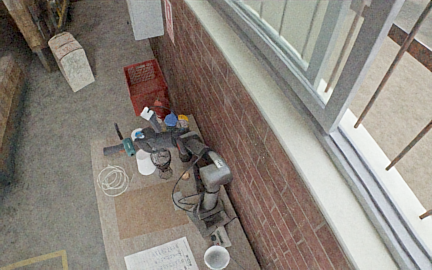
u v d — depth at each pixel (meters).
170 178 1.193
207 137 1.277
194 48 1.045
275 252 0.771
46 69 2.778
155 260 0.955
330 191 0.481
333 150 0.516
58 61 2.428
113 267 0.920
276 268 0.801
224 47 0.763
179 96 1.819
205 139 1.339
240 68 0.702
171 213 1.084
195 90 1.248
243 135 0.772
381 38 0.337
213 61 0.850
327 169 0.513
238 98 0.727
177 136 0.911
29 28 2.314
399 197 0.472
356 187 0.466
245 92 0.666
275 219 0.701
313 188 0.485
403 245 0.383
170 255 0.973
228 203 1.130
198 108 1.295
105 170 1.198
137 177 1.186
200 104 1.225
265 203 0.746
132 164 1.228
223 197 1.147
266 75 0.689
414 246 0.385
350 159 0.504
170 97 2.404
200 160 1.262
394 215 0.425
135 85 2.681
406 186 0.489
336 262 0.442
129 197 1.117
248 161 0.792
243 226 1.077
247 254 0.991
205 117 1.198
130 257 0.953
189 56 1.174
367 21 0.342
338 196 0.475
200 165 1.245
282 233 0.677
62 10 2.860
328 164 0.520
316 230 0.495
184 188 1.166
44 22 2.346
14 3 2.078
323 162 0.523
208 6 0.947
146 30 1.699
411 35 0.372
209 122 1.148
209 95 1.021
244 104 0.696
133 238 1.005
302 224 0.550
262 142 0.651
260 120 0.626
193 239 1.022
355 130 0.583
